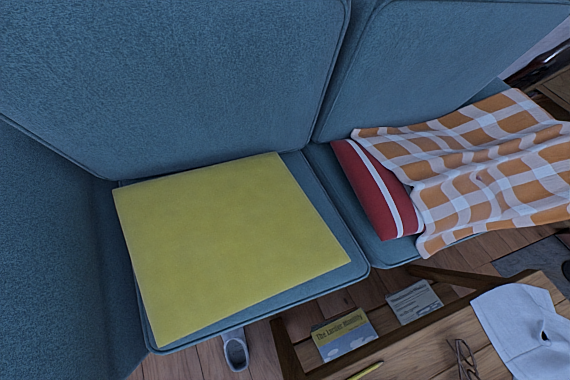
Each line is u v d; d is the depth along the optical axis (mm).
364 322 651
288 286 343
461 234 531
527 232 1077
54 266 272
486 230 536
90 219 358
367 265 475
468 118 577
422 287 727
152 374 637
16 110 246
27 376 212
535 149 488
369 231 504
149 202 356
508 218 500
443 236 517
